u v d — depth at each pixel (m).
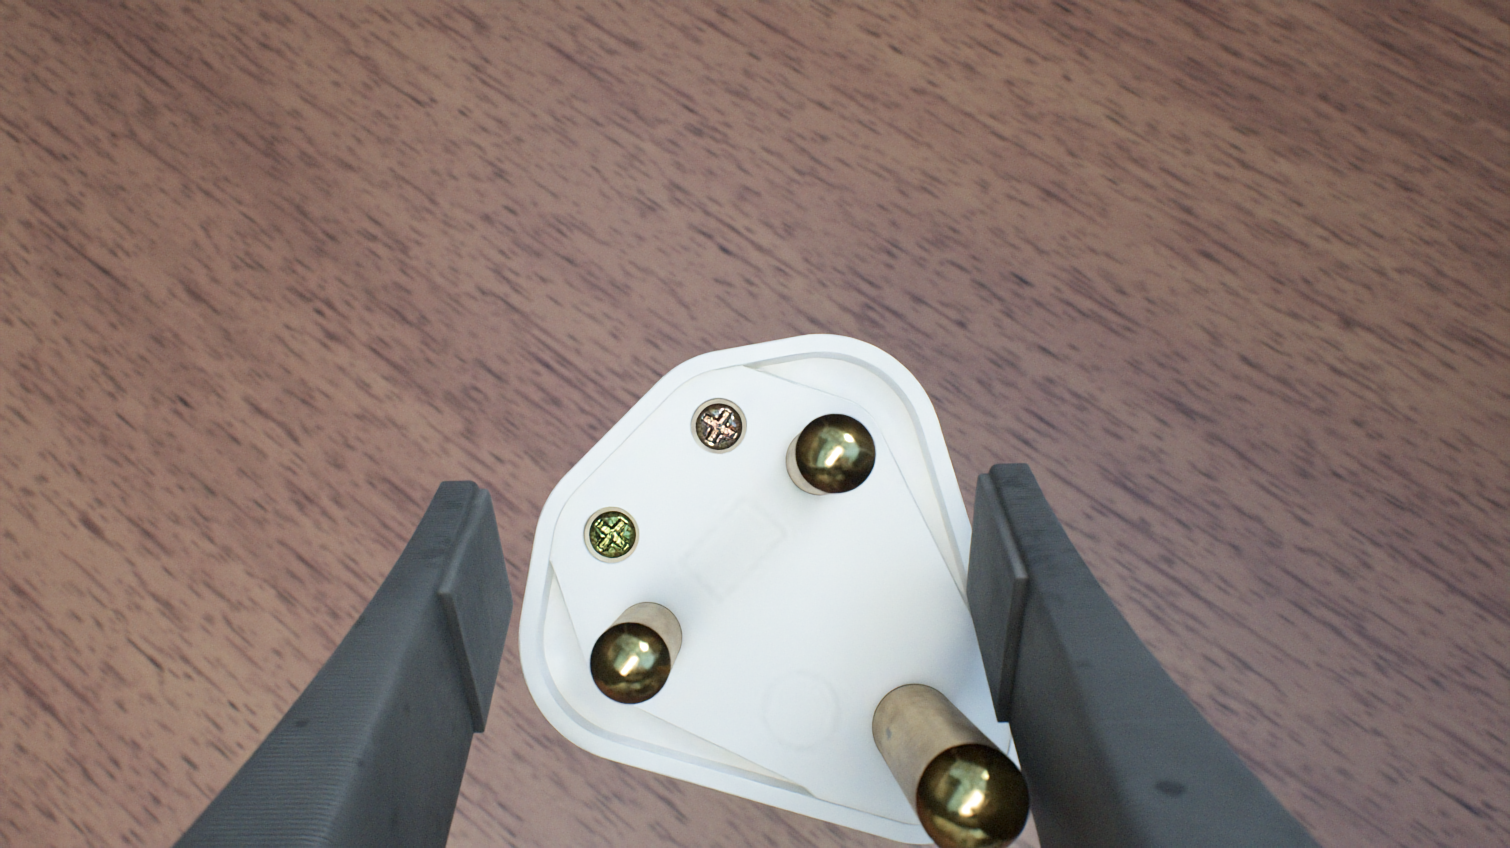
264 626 0.295
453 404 0.312
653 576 0.110
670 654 0.092
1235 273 0.310
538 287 0.322
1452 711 0.269
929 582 0.109
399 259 0.328
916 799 0.082
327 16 0.359
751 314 0.315
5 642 0.298
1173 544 0.286
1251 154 0.321
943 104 0.333
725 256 0.322
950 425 0.301
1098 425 0.298
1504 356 0.297
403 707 0.079
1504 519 0.283
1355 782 0.265
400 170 0.338
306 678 0.289
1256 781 0.066
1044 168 0.324
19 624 0.299
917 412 0.110
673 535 0.110
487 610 0.099
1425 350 0.299
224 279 0.330
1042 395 0.302
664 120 0.338
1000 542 0.090
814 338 0.111
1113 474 0.293
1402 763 0.266
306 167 0.341
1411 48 0.329
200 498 0.308
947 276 0.315
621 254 0.324
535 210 0.331
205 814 0.068
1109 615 0.080
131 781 0.284
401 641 0.081
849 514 0.110
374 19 0.357
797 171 0.329
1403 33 0.331
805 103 0.337
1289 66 0.330
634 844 0.271
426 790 0.083
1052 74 0.334
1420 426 0.292
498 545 0.104
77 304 0.330
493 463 0.305
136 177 0.343
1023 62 0.336
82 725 0.289
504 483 0.303
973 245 0.318
